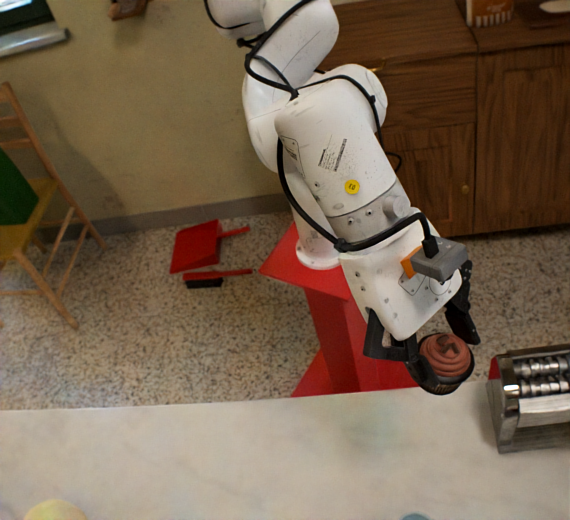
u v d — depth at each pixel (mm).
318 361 1880
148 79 1970
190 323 2121
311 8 614
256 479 852
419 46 1462
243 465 872
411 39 1496
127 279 2351
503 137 1655
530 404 714
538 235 2042
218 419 936
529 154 1688
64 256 2541
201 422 939
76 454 943
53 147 2207
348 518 782
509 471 774
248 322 2067
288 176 1046
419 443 835
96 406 1956
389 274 517
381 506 783
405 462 820
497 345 1784
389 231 461
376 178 487
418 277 530
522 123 1605
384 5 1670
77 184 2353
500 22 1460
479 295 1927
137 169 2284
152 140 2173
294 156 494
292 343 1965
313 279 1190
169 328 2126
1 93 1907
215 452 896
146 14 1784
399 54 1454
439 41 1461
